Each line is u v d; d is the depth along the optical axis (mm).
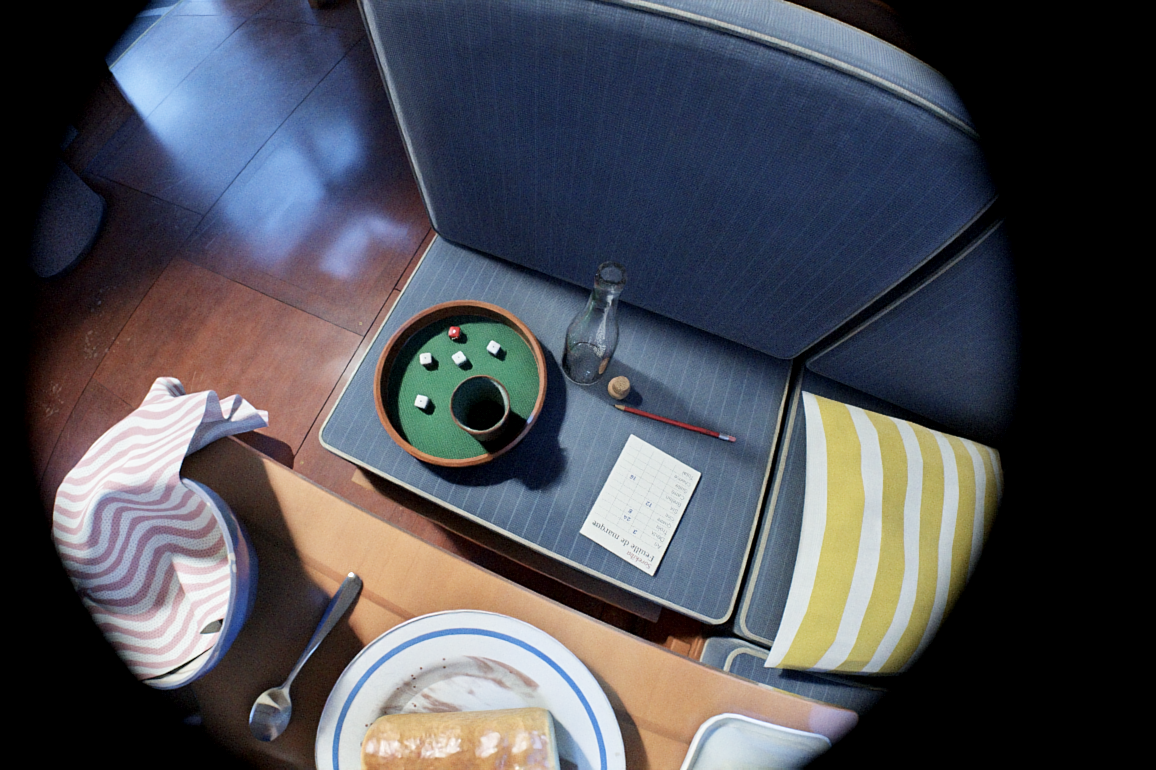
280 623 284
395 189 1348
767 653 510
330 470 1030
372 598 290
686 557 546
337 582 294
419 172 597
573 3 318
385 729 230
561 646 261
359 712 250
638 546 548
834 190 356
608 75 358
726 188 408
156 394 351
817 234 407
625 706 261
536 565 656
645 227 505
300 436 1063
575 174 477
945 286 384
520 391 631
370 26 409
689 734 251
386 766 213
